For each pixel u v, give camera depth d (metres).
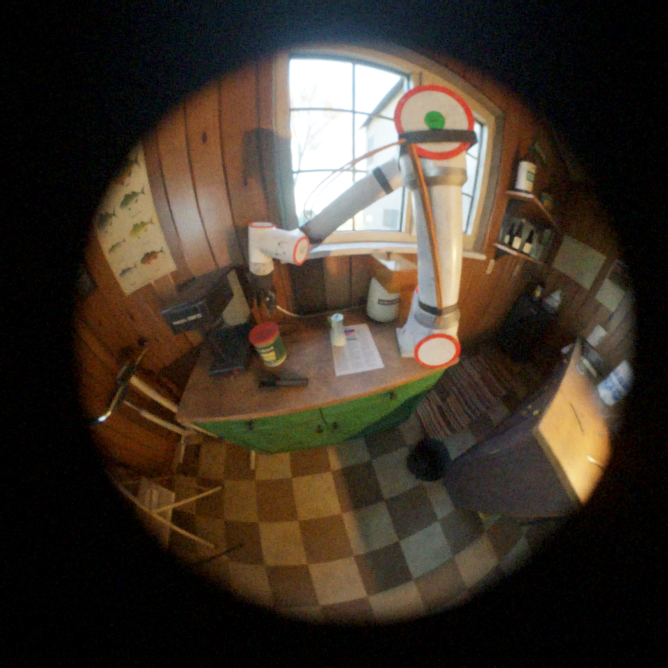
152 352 0.528
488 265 0.872
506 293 1.190
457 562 0.297
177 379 0.717
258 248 0.349
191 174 0.226
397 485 0.786
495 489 0.365
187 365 0.686
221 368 0.442
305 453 0.956
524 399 0.937
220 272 0.406
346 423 0.693
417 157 0.128
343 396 0.439
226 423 0.420
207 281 0.354
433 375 0.595
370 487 0.788
